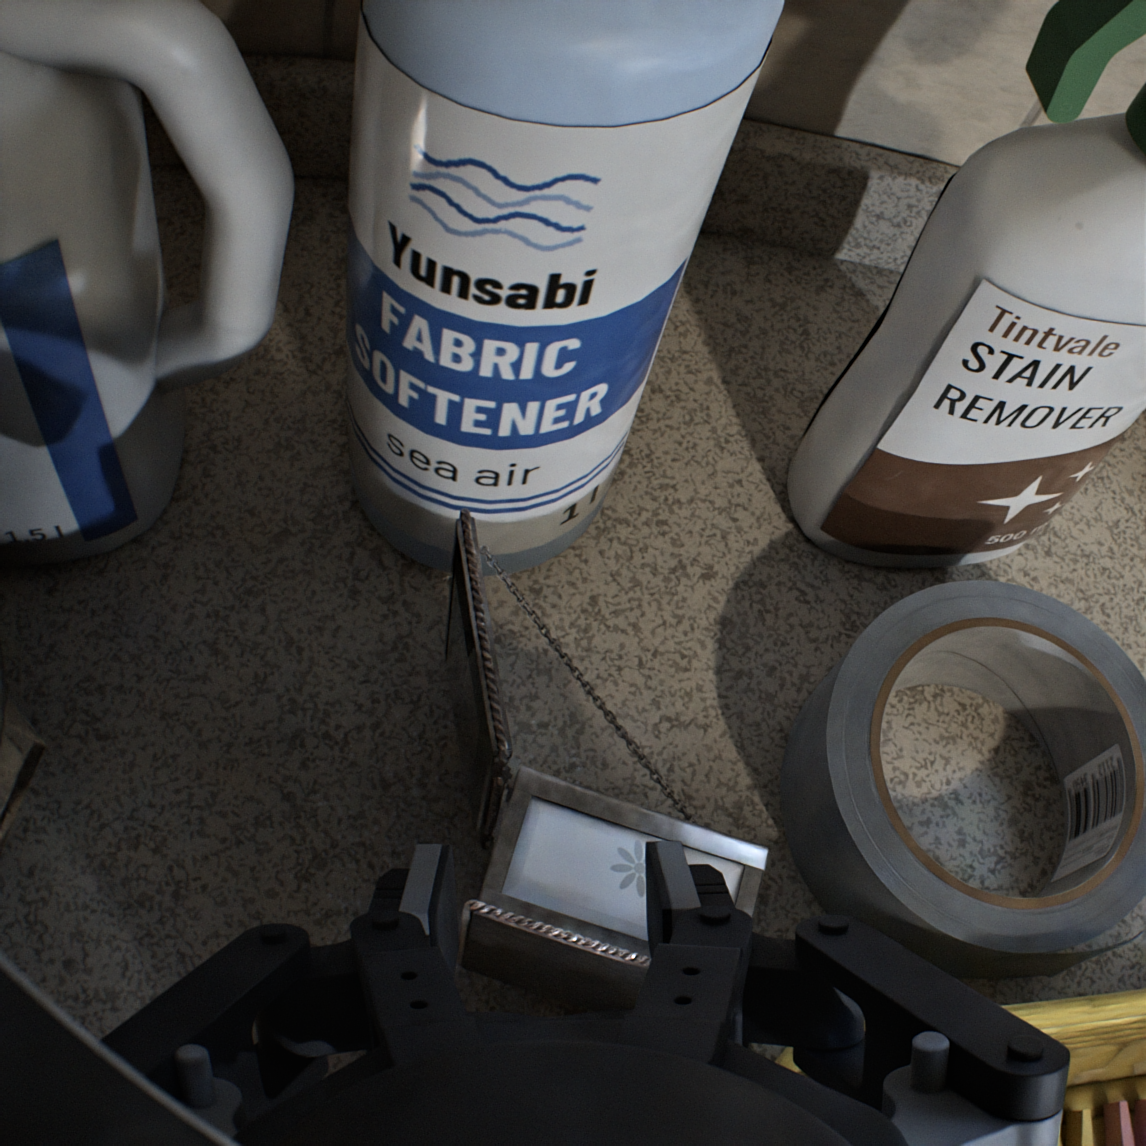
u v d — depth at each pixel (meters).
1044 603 0.370
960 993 0.173
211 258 0.260
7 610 0.309
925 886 0.322
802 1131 0.106
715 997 0.159
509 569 0.359
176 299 0.367
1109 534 0.448
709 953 0.172
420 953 0.165
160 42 0.194
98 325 0.244
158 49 0.195
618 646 0.371
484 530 0.333
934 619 0.355
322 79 0.361
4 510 0.281
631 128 0.207
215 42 0.205
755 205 0.431
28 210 0.197
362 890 0.318
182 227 0.378
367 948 0.176
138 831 0.301
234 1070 0.152
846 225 0.442
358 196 0.237
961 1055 0.157
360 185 0.234
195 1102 0.137
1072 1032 0.320
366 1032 0.180
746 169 0.414
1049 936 0.327
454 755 0.341
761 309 0.439
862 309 0.454
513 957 0.281
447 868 0.218
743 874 0.269
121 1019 0.279
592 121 0.202
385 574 0.355
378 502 0.337
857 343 0.446
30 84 0.184
